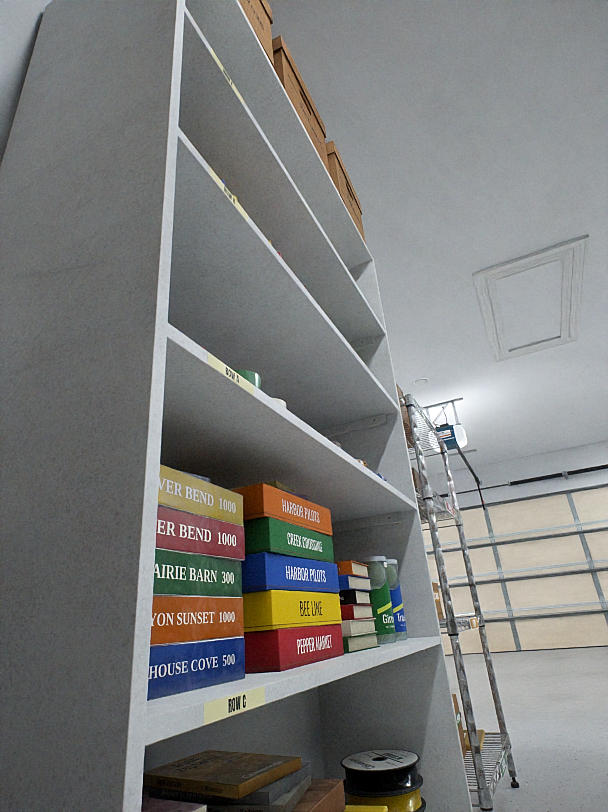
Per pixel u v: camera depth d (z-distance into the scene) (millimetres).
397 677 1350
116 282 572
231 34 1159
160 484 569
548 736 2286
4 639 445
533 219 2999
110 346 533
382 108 2269
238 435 812
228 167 1085
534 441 7050
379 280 3417
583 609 6635
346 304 1588
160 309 527
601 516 6929
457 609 7318
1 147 900
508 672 4690
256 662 689
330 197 1626
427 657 1335
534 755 2015
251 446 866
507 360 4678
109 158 693
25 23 1044
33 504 495
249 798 606
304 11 1885
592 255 3358
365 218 2880
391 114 2299
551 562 6998
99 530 441
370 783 1106
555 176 2711
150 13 815
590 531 6898
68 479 485
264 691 526
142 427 465
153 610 513
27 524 488
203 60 879
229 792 592
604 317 4108
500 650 6889
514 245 3200
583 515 7031
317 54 2031
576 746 2088
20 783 381
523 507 7418
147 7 830
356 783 1125
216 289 980
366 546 1521
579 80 2223
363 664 798
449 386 5107
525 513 7377
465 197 2796
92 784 354
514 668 4957
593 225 3090
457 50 2062
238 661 614
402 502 1388
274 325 1113
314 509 929
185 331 1106
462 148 2499
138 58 771
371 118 2309
